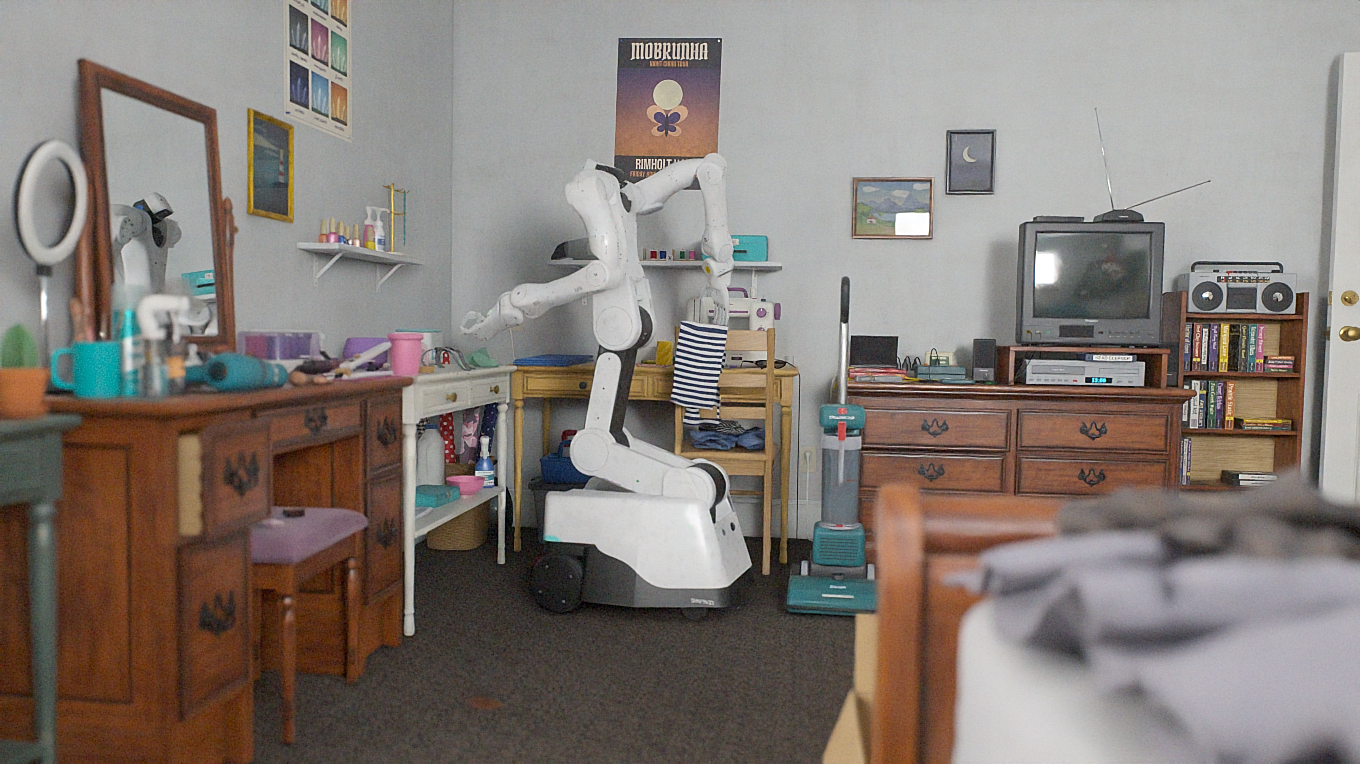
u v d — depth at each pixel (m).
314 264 3.195
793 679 2.551
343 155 3.387
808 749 2.120
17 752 1.576
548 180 4.398
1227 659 0.601
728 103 4.285
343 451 2.489
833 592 3.135
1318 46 3.987
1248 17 4.013
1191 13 4.039
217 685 1.868
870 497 3.813
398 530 2.712
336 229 3.236
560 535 3.066
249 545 1.987
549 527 3.075
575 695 2.413
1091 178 4.119
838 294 4.270
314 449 2.503
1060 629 0.803
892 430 3.734
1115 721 0.717
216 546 1.855
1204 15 4.033
